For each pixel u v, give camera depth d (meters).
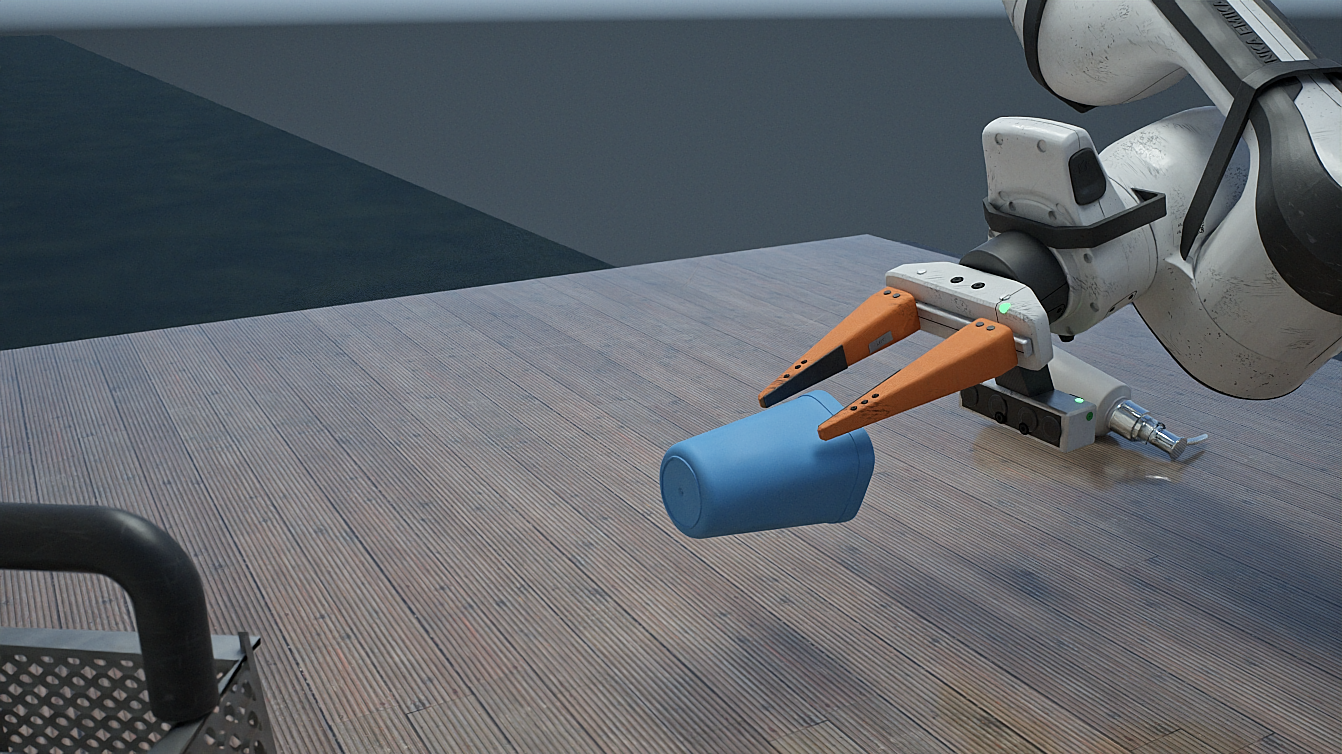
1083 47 0.769
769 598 0.740
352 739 0.606
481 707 0.631
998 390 0.733
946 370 0.628
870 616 0.718
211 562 0.793
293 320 1.363
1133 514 0.850
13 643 0.327
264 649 0.688
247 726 0.320
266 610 0.731
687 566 0.781
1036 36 0.805
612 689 0.646
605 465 0.946
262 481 0.922
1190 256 0.701
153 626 0.283
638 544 0.812
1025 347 0.634
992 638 0.693
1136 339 1.260
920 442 0.986
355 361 1.212
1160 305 0.723
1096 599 0.735
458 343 1.270
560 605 0.734
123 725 0.340
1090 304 0.686
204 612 0.291
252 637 0.330
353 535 0.830
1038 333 0.633
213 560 0.796
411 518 0.855
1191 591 0.743
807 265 1.601
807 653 0.679
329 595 0.749
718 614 0.722
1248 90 0.646
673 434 1.009
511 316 1.370
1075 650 0.679
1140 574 0.765
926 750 0.593
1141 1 0.724
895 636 0.696
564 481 0.916
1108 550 0.797
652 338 1.281
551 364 1.197
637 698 0.638
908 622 0.711
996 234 0.728
